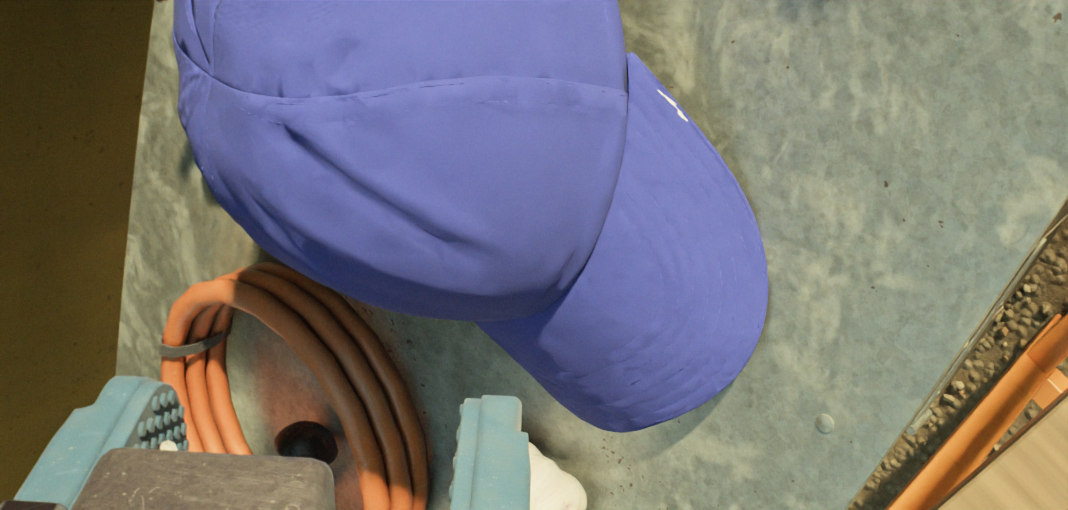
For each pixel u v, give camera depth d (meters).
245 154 0.351
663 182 0.402
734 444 0.460
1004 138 0.356
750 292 0.422
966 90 0.358
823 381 0.425
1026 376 1.032
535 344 0.448
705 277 0.417
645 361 0.434
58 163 0.992
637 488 0.500
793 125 0.398
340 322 0.559
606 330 0.428
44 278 1.065
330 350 0.548
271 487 0.138
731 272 0.419
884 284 0.398
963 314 0.384
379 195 0.351
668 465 0.485
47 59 0.912
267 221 0.366
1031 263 1.054
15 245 1.008
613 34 0.386
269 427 0.664
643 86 0.393
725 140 0.416
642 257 0.410
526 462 0.196
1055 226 1.026
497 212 0.368
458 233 0.365
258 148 0.347
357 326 0.559
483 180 0.360
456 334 0.536
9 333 1.068
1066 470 0.496
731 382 0.450
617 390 0.449
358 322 0.560
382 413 0.549
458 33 0.346
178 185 0.639
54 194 1.011
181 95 0.373
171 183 0.643
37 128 0.948
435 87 0.344
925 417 1.124
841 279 0.407
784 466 0.449
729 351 0.429
